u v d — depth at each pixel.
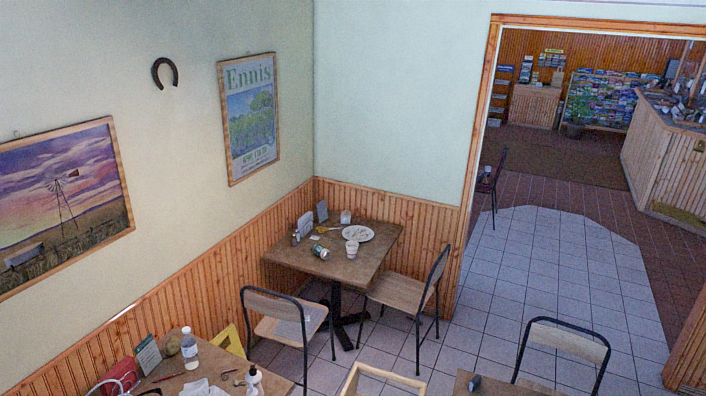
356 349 3.017
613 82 7.673
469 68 2.555
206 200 2.242
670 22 2.094
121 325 1.902
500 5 2.363
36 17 1.338
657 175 4.918
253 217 2.677
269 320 2.593
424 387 1.881
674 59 7.176
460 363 2.938
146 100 1.773
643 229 4.758
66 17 1.419
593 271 3.989
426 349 3.042
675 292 3.746
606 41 7.558
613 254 4.268
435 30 2.551
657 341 3.198
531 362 2.970
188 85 1.964
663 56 7.312
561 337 2.143
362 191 3.194
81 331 1.722
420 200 3.009
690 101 5.335
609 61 7.652
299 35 2.719
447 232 3.035
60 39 1.416
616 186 5.805
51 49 1.397
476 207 5.096
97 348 1.811
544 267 4.018
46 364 1.607
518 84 8.034
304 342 2.351
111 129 1.635
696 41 7.059
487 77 2.521
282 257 2.694
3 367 1.471
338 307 3.114
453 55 2.563
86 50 1.502
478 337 3.167
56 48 1.410
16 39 1.301
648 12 2.114
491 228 4.651
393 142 2.939
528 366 2.936
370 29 2.707
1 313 1.428
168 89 1.864
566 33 7.757
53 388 1.662
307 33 2.800
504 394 1.831
